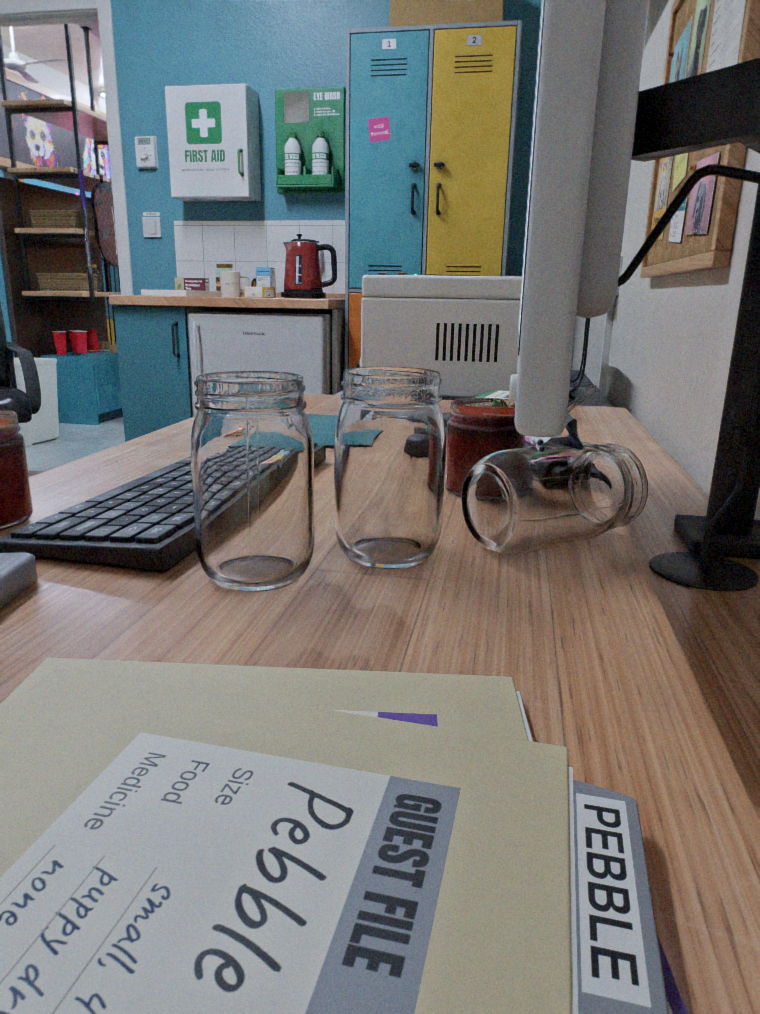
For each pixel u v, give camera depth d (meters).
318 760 0.275
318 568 0.504
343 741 0.287
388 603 0.449
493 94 2.450
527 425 0.306
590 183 0.344
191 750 0.279
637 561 0.528
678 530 0.589
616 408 1.258
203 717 0.301
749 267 0.509
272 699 0.328
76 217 4.900
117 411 5.350
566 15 0.262
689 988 0.202
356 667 0.372
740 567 0.512
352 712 0.318
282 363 2.703
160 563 0.485
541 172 0.279
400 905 0.210
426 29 2.435
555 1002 0.182
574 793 0.261
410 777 0.266
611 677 0.366
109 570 0.494
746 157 0.740
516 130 2.718
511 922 0.205
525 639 0.405
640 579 0.494
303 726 0.296
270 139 3.039
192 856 0.227
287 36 2.915
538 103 0.276
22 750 0.278
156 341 2.780
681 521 0.586
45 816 0.243
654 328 1.174
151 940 0.197
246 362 2.729
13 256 4.749
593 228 0.349
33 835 0.235
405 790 0.258
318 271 2.834
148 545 0.488
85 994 0.182
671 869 0.244
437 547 0.550
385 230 2.641
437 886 0.217
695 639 0.409
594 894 0.216
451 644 0.398
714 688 0.357
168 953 0.193
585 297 0.359
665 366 1.067
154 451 0.861
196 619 0.423
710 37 0.883
